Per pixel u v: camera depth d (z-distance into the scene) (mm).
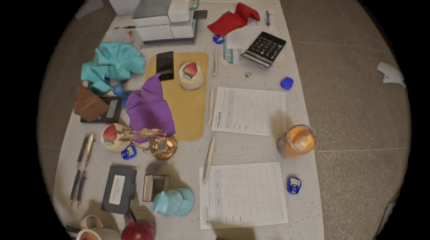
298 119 462
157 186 403
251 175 410
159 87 514
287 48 561
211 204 388
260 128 454
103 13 1933
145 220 346
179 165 427
